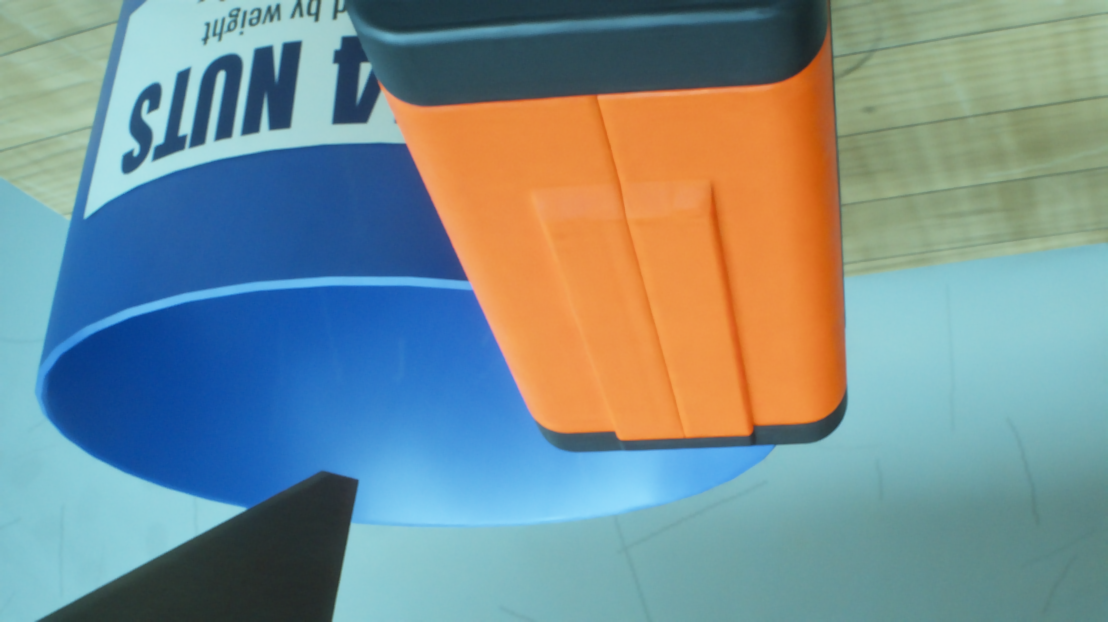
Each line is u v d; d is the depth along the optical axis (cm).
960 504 52.1
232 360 40.0
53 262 68.0
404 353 42.1
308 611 5.2
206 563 5.3
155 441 37.9
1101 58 40.6
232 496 39.6
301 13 29.3
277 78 28.9
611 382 20.7
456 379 42.2
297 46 29.0
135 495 63.3
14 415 66.6
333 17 29.1
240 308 40.3
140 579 5.0
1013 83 41.9
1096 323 52.0
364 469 41.4
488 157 16.2
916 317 54.1
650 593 54.9
